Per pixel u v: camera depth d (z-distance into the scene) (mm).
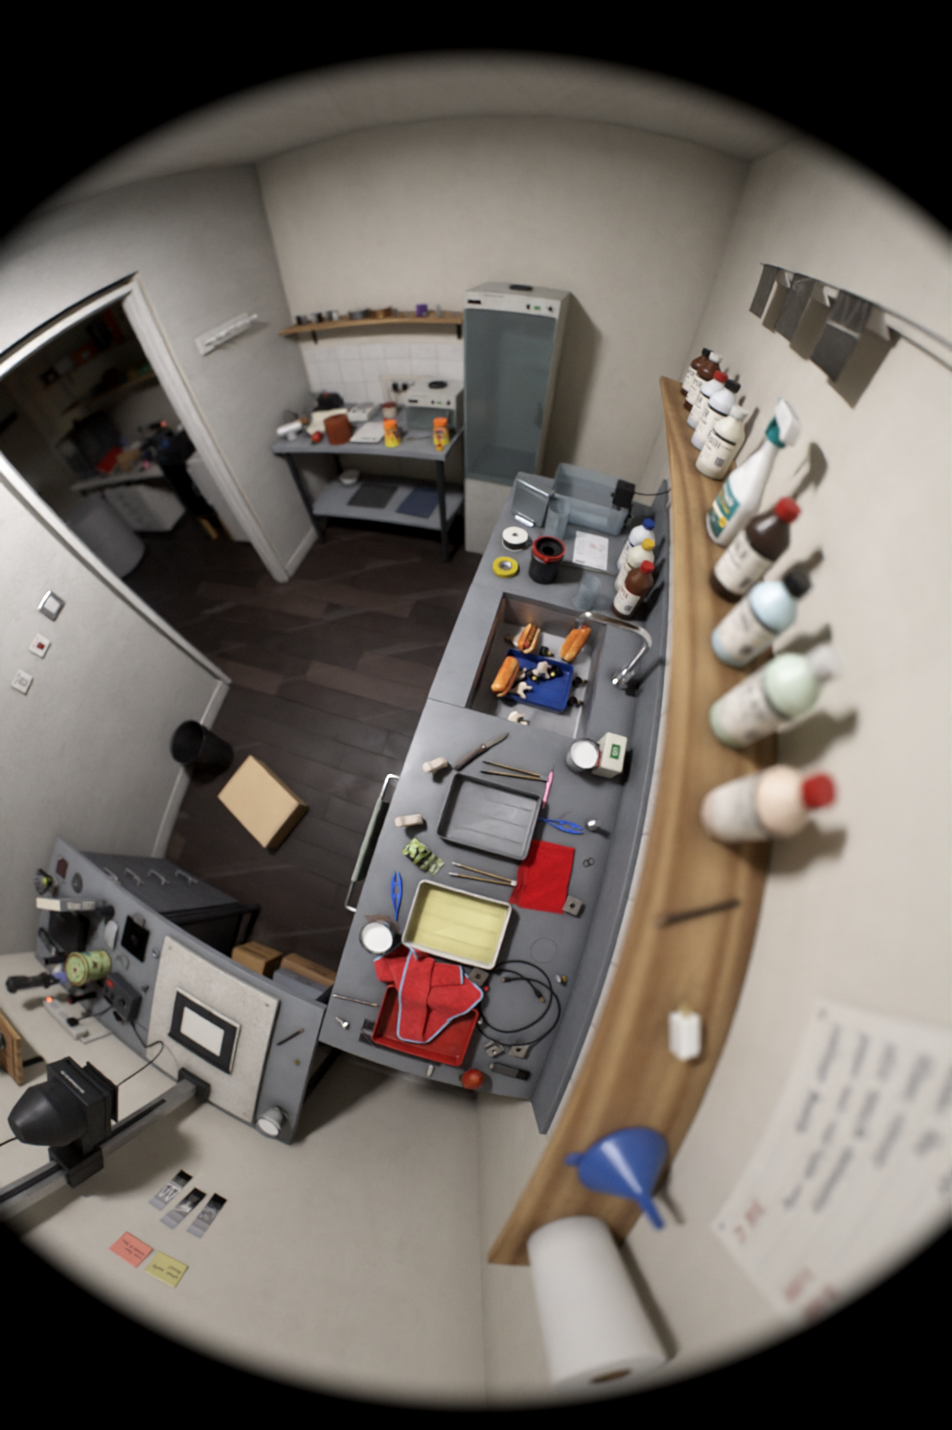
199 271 609
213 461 1363
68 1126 218
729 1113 243
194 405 1083
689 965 354
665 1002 340
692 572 532
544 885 937
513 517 1352
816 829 328
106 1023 775
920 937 154
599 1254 162
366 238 802
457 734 1068
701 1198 182
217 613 2264
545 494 1180
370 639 2191
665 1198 220
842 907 253
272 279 931
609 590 1244
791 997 264
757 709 356
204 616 2258
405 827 979
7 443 1382
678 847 399
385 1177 700
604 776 1024
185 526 2597
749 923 367
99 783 1251
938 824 172
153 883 1278
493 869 953
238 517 1764
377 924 826
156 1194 290
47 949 831
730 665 475
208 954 922
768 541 388
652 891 384
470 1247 455
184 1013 816
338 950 1643
